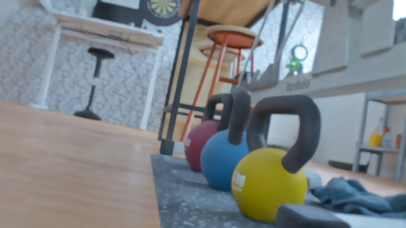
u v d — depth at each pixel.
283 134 4.042
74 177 0.513
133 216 0.376
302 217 0.250
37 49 3.932
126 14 4.015
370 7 0.464
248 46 1.729
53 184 0.436
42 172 0.493
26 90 3.886
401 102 2.665
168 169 0.782
